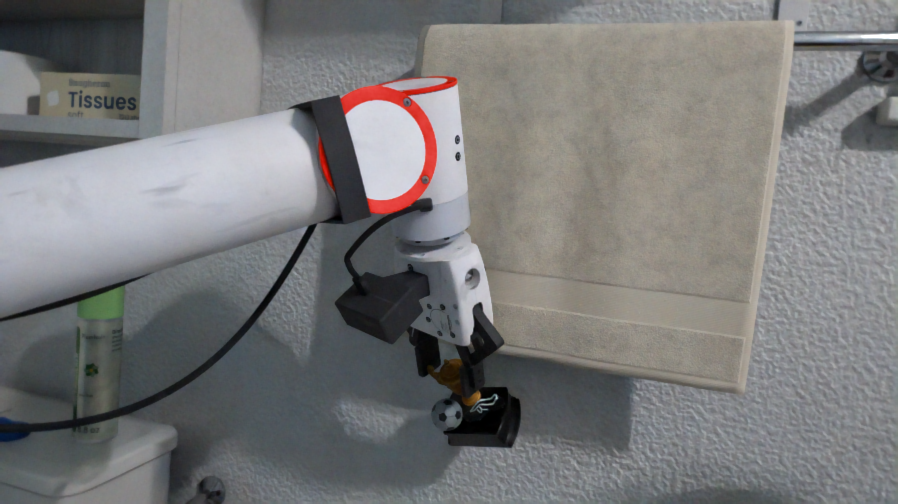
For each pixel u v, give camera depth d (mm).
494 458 773
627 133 618
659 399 707
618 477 726
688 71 600
